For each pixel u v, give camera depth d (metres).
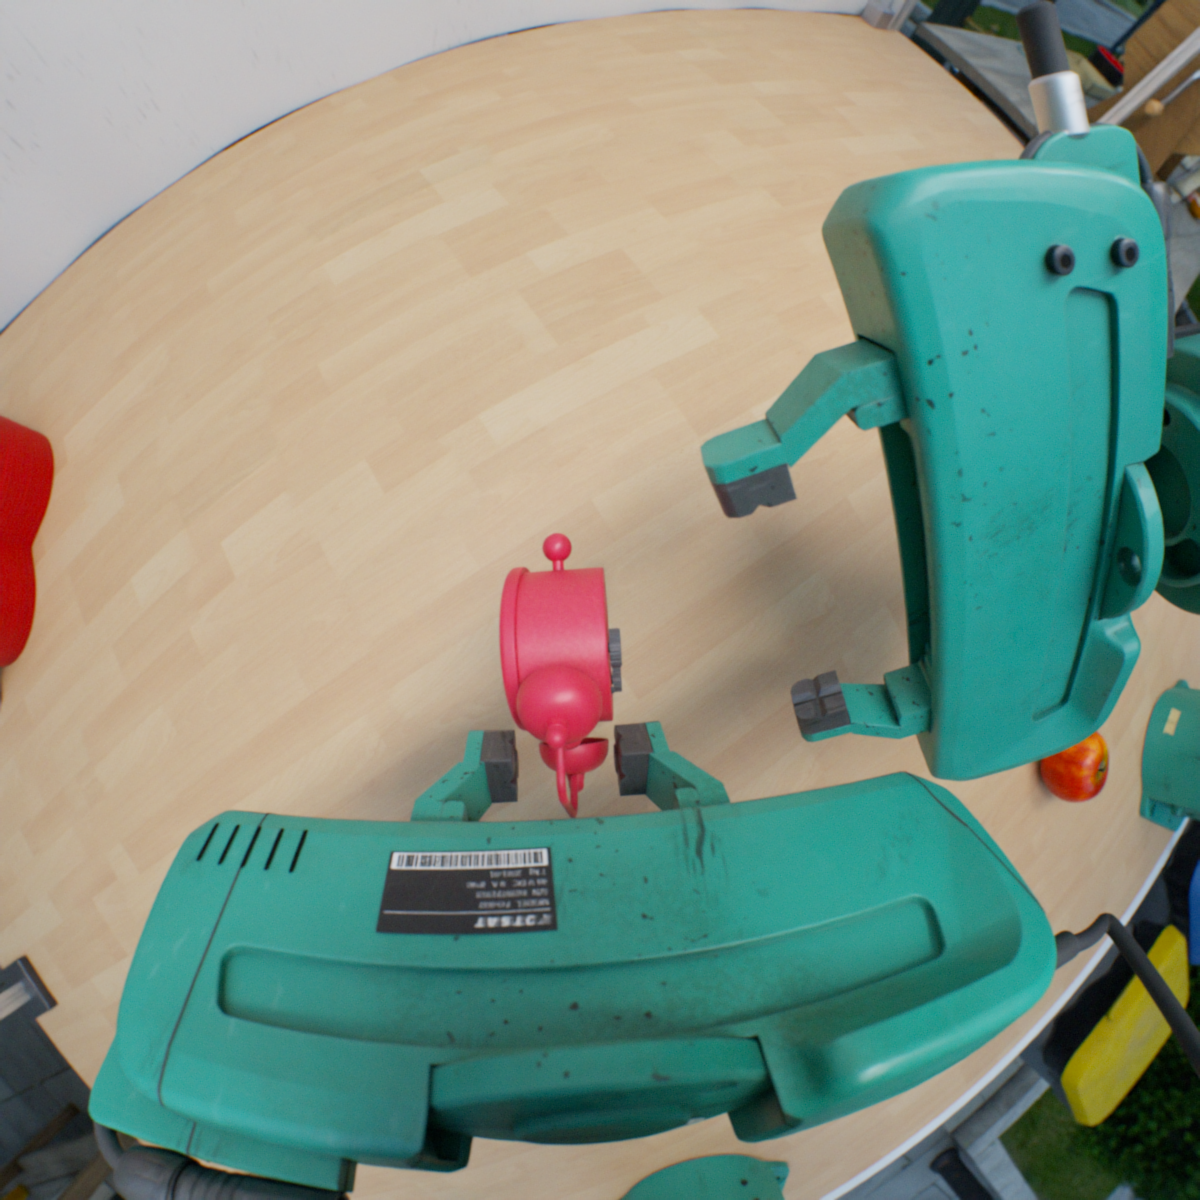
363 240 0.294
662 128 0.332
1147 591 0.083
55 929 0.222
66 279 0.256
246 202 0.284
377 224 0.296
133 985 0.052
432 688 0.282
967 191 0.053
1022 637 0.113
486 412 0.296
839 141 0.358
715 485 0.109
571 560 0.296
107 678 0.252
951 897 0.079
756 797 0.300
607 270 0.313
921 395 0.080
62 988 0.215
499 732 0.150
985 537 0.096
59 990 0.214
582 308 0.308
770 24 0.375
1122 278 0.053
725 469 0.104
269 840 0.092
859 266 0.076
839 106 0.366
